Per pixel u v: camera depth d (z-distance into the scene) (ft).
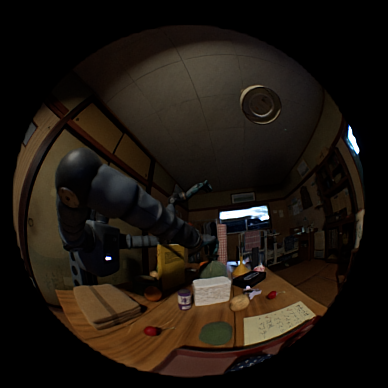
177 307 0.630
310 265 2.560
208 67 1.627
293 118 2.601
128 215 0.444
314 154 3.252
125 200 0.399
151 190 6.307
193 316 0.494
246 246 5.920
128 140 4.478
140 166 5.489
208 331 0.246
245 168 7.927
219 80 2.159
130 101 2.802
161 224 0.601
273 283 0.710
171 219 0.682
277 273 4.055
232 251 9.701
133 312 0.394
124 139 4.193
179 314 0.521
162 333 0.274
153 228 0.574
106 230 1.107
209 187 2.149
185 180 9.911
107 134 3.227
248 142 5.335
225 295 0.696
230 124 4.341
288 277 2.950
